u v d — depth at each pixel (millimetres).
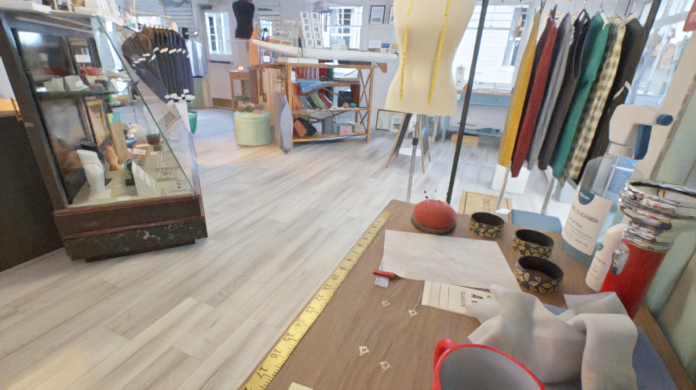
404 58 1638
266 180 3226
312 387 325
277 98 3906
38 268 1808
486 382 276
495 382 271
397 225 652
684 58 512
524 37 4566
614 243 455
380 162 3972
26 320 1467
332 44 4395
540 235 600
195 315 1543
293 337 380
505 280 500
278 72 4123
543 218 1797
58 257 1909
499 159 1699
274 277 1833
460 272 513
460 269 520
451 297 458
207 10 6482
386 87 5537
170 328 1464
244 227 2340
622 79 1252
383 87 5557
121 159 2368
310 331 391
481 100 4689
